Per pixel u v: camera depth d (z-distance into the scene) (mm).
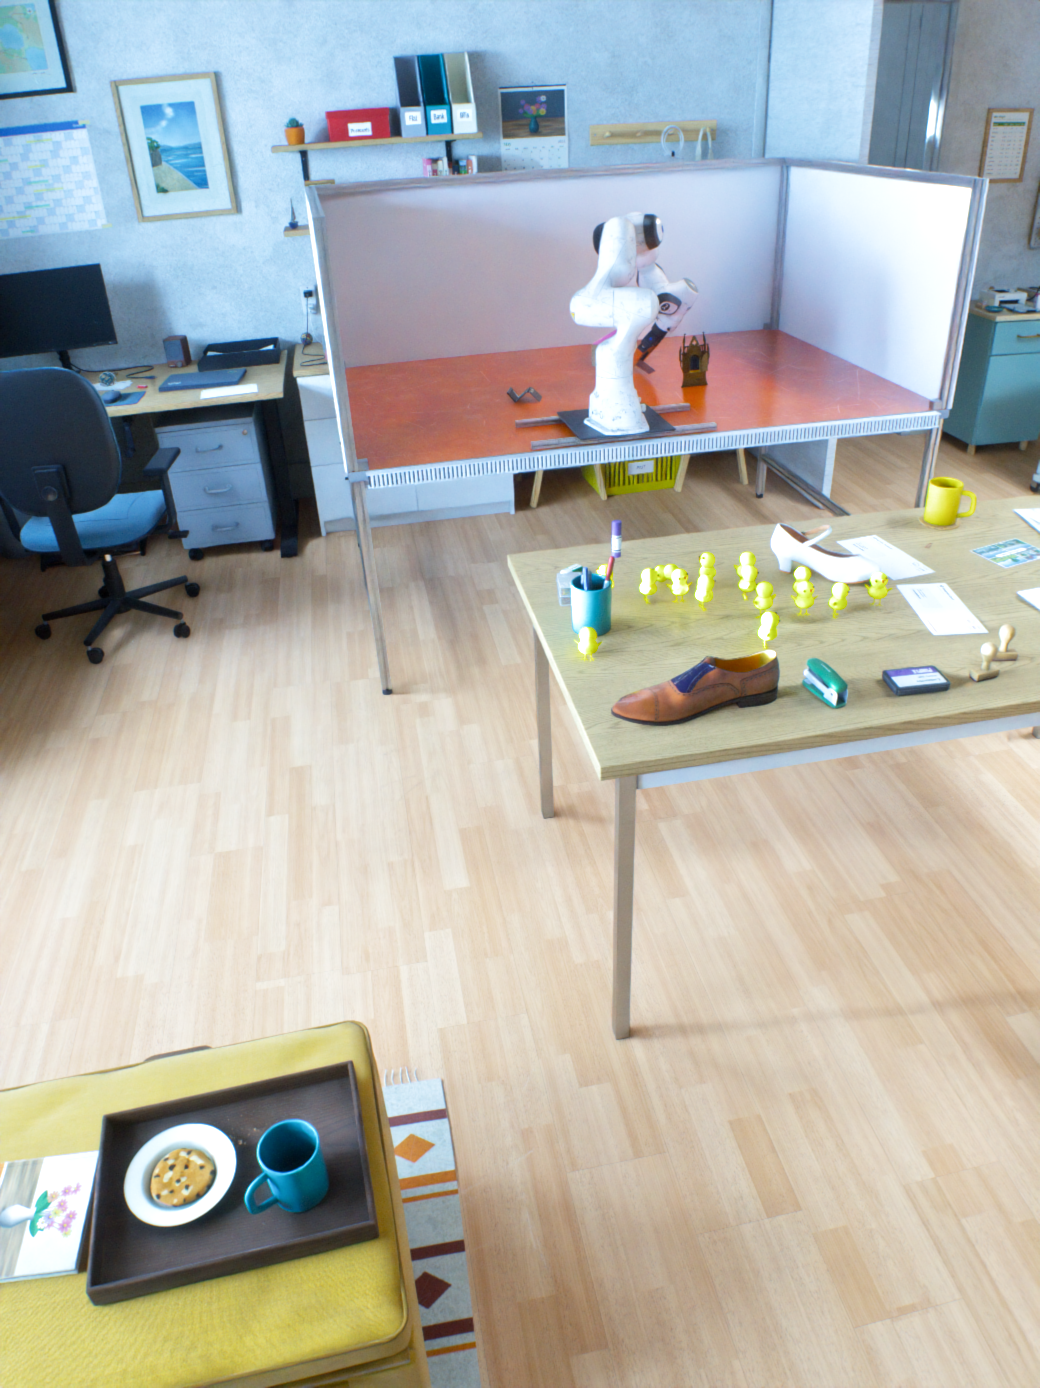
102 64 3655
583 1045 1948
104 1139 1291
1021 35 4189
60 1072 1938
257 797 2702
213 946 2225
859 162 3533
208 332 4262
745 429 2892
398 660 3320
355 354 3786
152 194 3924
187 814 2650
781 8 3900
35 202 3861
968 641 1794
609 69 3996
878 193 3170
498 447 2839
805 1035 1939
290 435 4571
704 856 2411
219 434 3863
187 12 3618
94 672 3353
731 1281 1533
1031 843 2384
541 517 4362
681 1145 1748
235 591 3857
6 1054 1979
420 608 3647
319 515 4230
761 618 1778
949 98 4276
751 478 4671
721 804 2580
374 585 2921
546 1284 1546
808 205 3635
